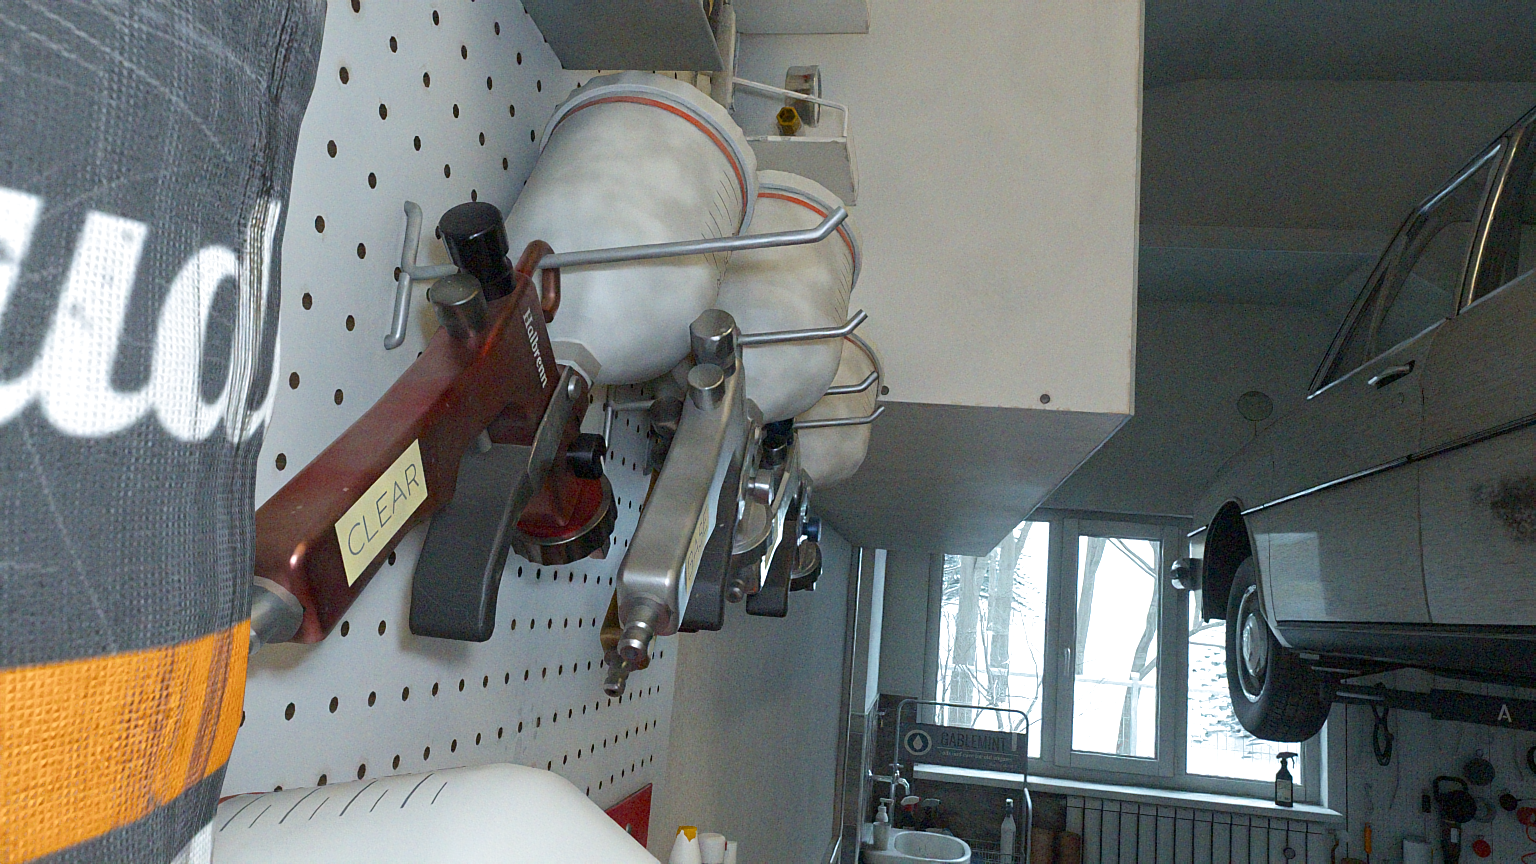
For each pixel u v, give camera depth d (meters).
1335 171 4.669
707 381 0.421
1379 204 4.617
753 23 0.900
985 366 0.869
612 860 0.249
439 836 0.236
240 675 0.166
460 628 0.318
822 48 0.940
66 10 0.128
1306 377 5.302
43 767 0.127
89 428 0.132
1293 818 4.831
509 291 0.328
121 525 0.136
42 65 0.125
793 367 0.527
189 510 0.147
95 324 0.132
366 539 0.248
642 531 0.361
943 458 1.168
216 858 0.243
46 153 0.126
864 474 1.365
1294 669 3.260
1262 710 3.372
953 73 0.919
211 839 0.167
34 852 0.126
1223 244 4.659
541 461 0.353
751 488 0.502
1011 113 0.905
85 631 0.131
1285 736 3.386
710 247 0.362
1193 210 4.725
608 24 0.480
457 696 0.448
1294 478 2.989
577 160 0.428
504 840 0.237
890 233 0.901
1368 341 2.753
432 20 0.393
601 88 0.463
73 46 0.128
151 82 0.137
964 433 0.998
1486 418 1.957
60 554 0.129
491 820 0.241
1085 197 0.883
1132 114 0.890
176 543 0.144
